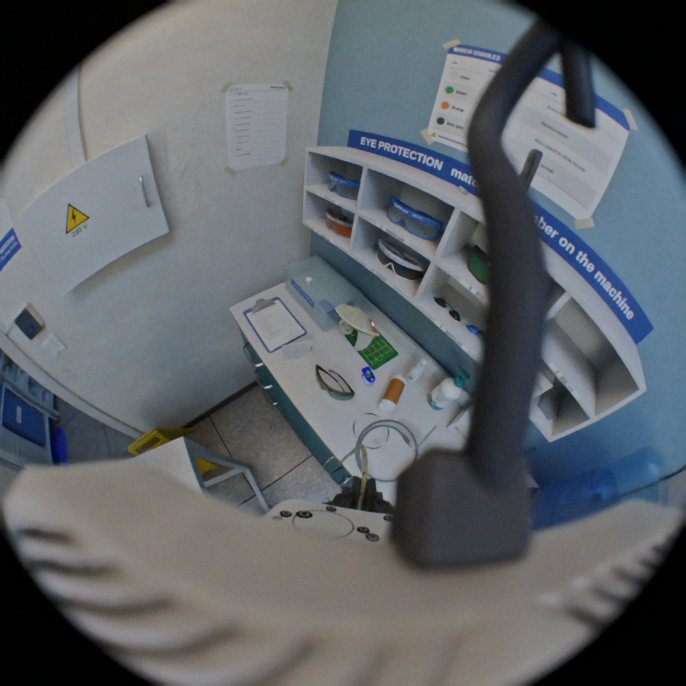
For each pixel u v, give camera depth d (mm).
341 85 402
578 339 338
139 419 935
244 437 1390
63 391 455
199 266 714
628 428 244
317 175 569
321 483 1295
